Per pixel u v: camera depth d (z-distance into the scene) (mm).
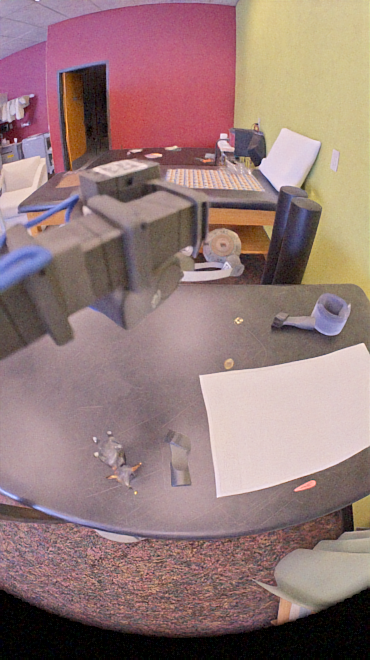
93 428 441
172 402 509
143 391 530
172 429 455
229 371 575
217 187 1571
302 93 1355
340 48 764
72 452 385
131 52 3142
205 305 758
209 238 468
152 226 140
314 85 1166
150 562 453
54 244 105
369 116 752
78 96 4185
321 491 293
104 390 524
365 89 714
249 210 1501
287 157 1453
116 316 184
